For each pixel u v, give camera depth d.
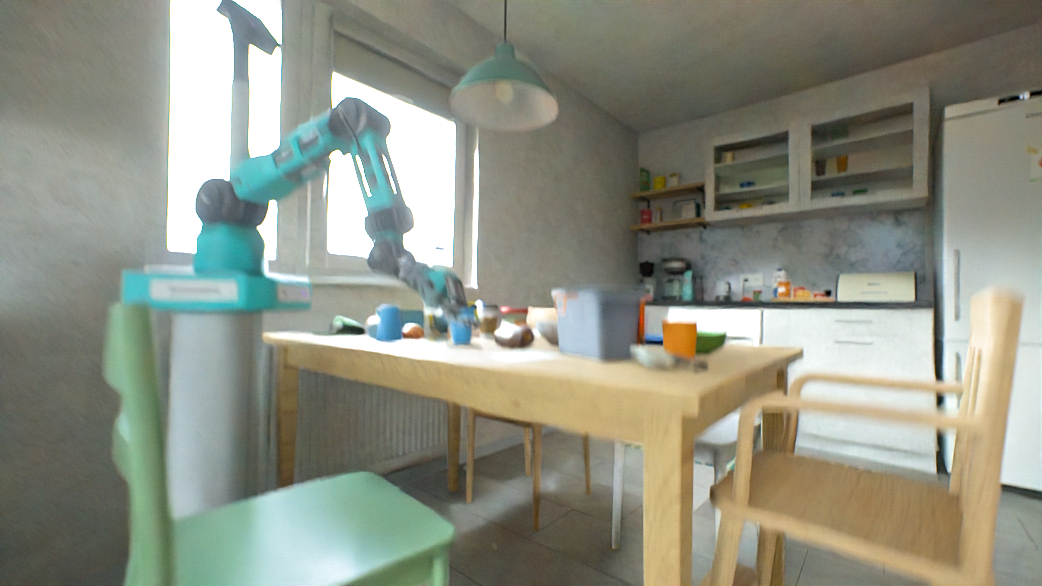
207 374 0.937
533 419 0.758
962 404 0.734
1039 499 2.029
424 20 2.176
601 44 2.655
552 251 2.981
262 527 0.762
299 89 1.810
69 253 1.242
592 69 2.938
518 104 1.469
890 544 0.568
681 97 3.307
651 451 0.599
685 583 0.588
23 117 1.189
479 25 2.469
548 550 1.505
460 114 1.421
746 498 0.673
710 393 0.567
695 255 3.630
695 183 3.438
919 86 2.769
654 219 3.888
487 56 2.516
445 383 0.912
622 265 3.747
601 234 3.482
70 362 1.242
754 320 1.599
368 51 2.014
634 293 0.830
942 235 2.222
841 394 2.500
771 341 2.740
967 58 2.644
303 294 1.134
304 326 1.722
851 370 2.474
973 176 2.114
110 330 0.554
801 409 0.616
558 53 2.757
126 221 1.329
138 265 1.348
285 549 0.695
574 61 2.845
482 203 2.478
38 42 1.213
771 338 2.741
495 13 2.386
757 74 2.966
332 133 0.889
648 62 2.841
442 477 2.141
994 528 0.505
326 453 1.665
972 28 2.516
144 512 0.484
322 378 1.651
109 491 1.301
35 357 1.197
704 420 0.698
